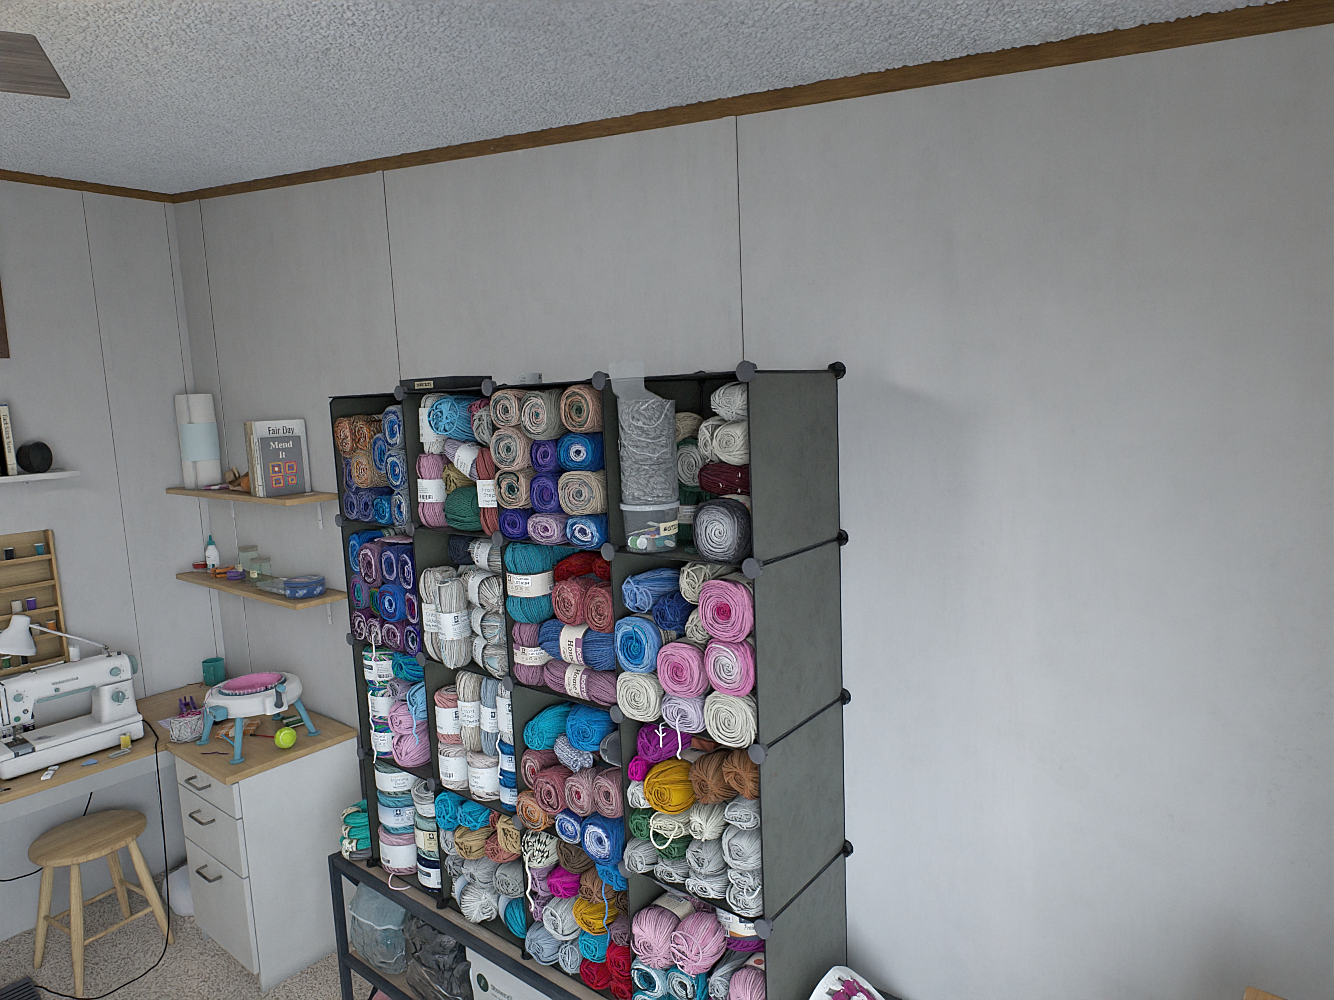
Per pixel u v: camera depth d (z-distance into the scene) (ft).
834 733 5.041
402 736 6.687
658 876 4.967
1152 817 4.326
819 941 5.014
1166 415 4.060
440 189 7.328
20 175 9.480
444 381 6.409
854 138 4.882
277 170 8.674
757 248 5.385
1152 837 4.338
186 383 10.960
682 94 5.351
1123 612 4.291
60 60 5.192
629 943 5.254
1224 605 4.007
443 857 6.482
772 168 5.245
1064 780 4.583
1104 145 4.083
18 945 9.620
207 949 9.380
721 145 5.459
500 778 5.912
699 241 5.664
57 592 9.794
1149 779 4.312
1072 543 4.404
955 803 5.003
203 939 9.538
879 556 5.115
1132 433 4.163
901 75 4.636
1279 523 3.830
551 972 5.686
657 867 4.943
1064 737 4.555
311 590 8.987
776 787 4.525
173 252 10.767
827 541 4.855
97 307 10.136
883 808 5.316
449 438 5.914
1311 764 3.868
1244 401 3.856
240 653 11.189
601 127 6.047
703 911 5.054
